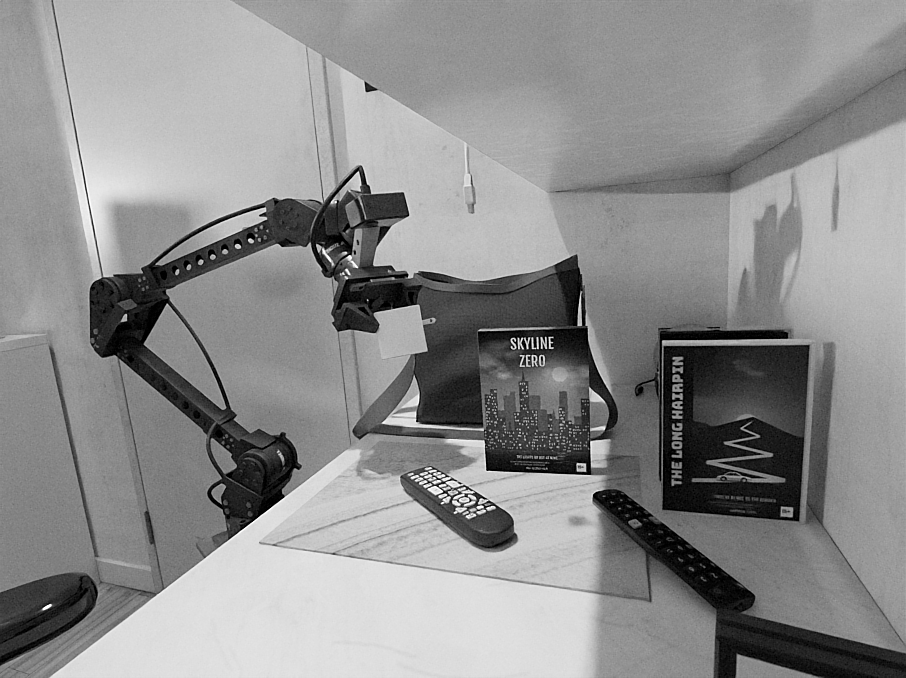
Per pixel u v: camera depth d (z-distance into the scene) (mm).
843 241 452
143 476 1564
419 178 1110
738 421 509
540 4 217
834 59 316
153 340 1440
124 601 1628
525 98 356
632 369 1042
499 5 216
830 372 485
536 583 449
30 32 1389
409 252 1151
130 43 1272
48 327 1595
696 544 490
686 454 531
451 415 862
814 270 522
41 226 1519
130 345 900
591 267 1029
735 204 883
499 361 648
